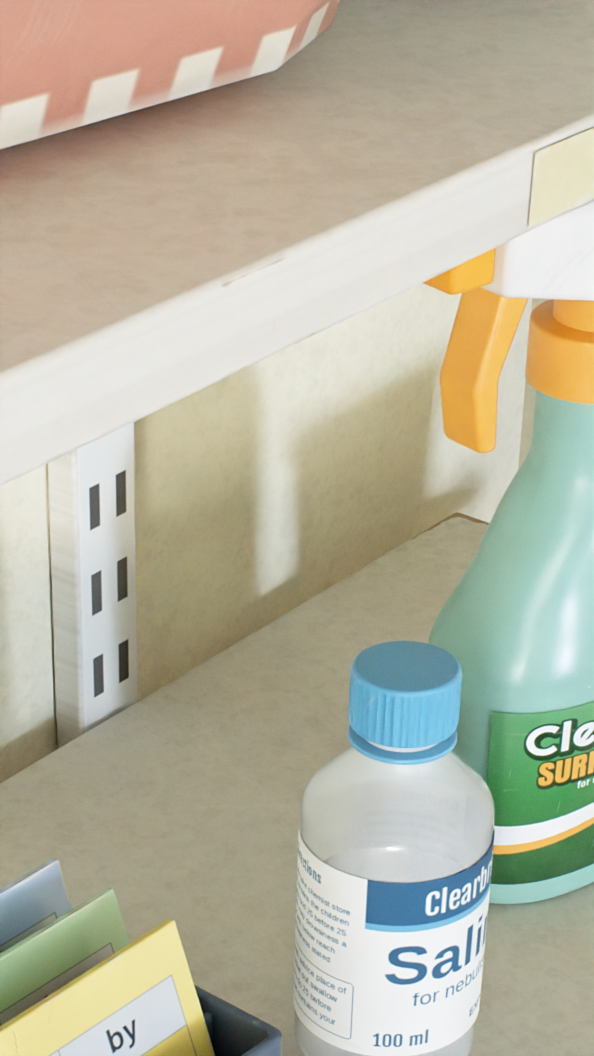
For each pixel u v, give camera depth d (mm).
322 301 381
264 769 752
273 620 857
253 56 412
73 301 352
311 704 784
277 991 659
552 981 664
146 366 352
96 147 408
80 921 573
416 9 481
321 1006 615
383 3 484
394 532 900
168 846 716
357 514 875
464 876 591
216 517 807
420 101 432
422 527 914
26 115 382
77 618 749
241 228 378
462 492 928
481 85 440
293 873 705
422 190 394
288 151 408
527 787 666
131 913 688
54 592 750
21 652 752
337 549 873
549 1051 639
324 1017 616
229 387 786
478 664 653
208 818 729
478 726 660
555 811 674
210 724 773
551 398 633
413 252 396
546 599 646
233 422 795
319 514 855
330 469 851
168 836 720
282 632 823
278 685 794
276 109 427
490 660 651
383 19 474
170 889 698
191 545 802
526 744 658
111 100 394
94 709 771
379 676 574
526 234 580
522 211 418
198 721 775
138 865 708
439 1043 617
